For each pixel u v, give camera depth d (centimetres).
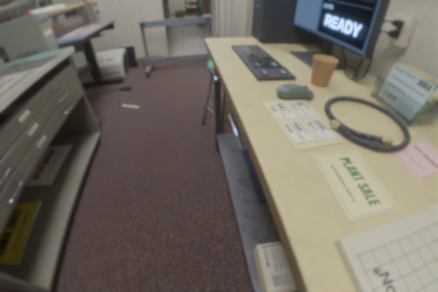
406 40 52.8
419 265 19.9
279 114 49.4
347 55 86.3
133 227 118.2
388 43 62.3
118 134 187.5
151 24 254.7
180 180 146.2
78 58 312.2
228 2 289.1
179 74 290.5
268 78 63.9
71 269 95.6
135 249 107.7
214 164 157.4
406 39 52.6
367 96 58.7
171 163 158.7
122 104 230.1
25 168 80.8
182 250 108.1
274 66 70.7
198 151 168.4
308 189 33.1
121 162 159.9
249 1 211.0
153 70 307.9
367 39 52.2
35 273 83.1
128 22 288.4
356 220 28.1
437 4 39.9
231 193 114.1
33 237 98.5
